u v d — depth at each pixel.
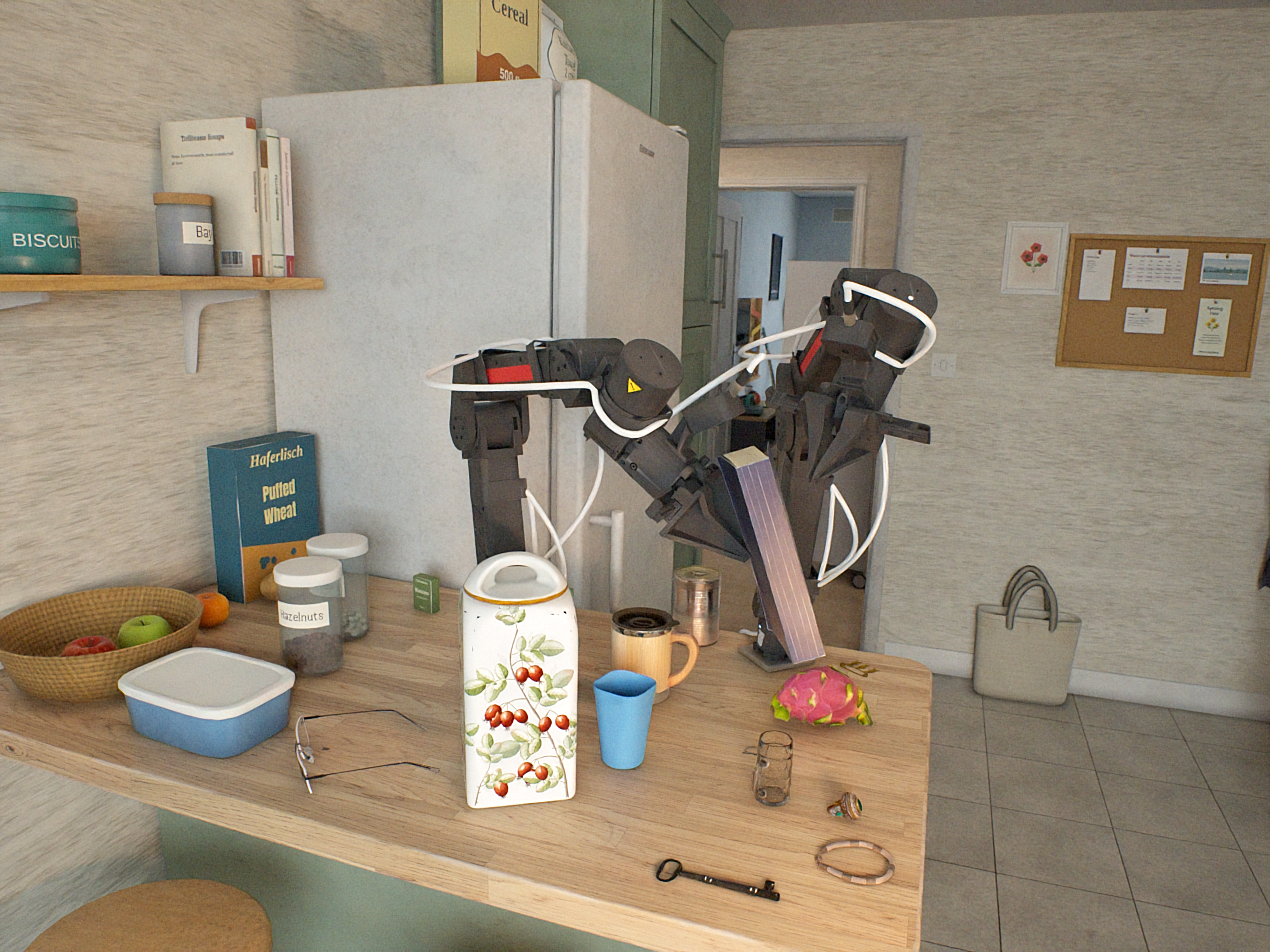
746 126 3.325
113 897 1.174
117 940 1.096
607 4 1.943
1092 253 3.019
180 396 1.509
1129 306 3.016
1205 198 2.885
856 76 3.175
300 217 1.601
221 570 1.524
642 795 0.983
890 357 0.897
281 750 1.053
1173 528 3.112
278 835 0.935
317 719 1.131
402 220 1.533
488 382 1.052
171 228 1.308
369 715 1.146
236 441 1.533
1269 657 3.083
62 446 1.305
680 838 0.907
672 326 1.930
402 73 2.015
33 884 1.316
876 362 0.899
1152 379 3.044
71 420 1.315
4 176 1.177
